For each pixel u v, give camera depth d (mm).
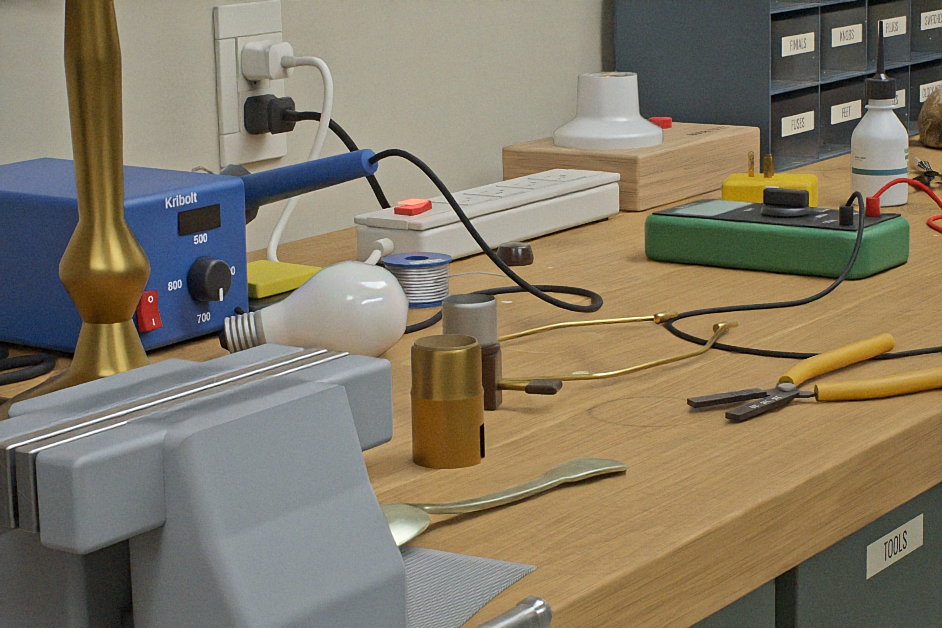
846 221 1503
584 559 927
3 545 689
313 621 661
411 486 1039
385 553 692
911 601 1239
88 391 696
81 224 1111
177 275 1322
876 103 1776
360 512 691
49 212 1295
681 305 1426
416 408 1069
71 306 1298
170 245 1314
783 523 1023
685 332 1348
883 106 1775
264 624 644
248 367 723
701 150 1853
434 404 1061
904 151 1776
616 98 1827
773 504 1013
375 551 689
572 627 882
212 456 648
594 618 895
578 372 1251
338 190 1752
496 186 1700
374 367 724
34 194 1306
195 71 1606
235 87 1635
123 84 1549
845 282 1487
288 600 654
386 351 1299
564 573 910
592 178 1729
